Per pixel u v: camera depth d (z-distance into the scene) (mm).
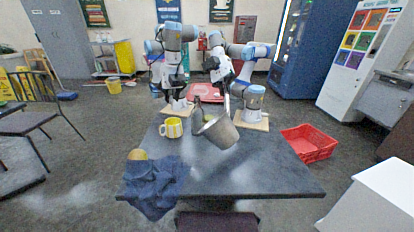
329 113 2474
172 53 595
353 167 1611
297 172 630
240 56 701
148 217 562
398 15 1607
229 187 570
